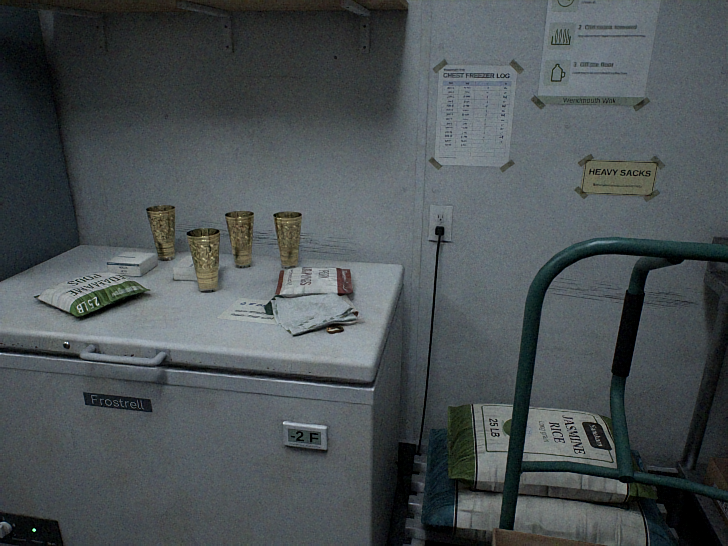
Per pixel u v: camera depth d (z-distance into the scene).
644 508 1.484
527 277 1.737
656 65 1.478
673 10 1.429
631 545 1.419
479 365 1.869
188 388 1.239
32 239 1.716
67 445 1.360
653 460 1.883
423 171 1.674
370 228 1.767
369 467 1.230
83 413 1.316
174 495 1.358
